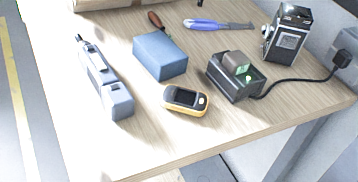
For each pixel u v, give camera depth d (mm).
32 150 1556
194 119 659
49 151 1567
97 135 593
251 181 1356
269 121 689
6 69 1910
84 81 686
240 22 963
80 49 693
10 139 1580
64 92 655
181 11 954
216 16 966
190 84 733
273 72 814
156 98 684
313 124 878
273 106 724
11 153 1528
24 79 1876
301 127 921
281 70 825
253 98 718
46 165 1512
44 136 1623
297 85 791
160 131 623
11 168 1474
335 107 777
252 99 730
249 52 859
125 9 914
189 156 598
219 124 660
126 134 605
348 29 776
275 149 1168
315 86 800
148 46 726
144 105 665
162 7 954
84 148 569
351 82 778
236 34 912
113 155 569
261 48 882
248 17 992
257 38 915
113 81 637
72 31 803
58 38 775
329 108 763
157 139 608
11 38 2115
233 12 999
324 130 946
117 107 592
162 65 687
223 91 717
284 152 1011
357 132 849
